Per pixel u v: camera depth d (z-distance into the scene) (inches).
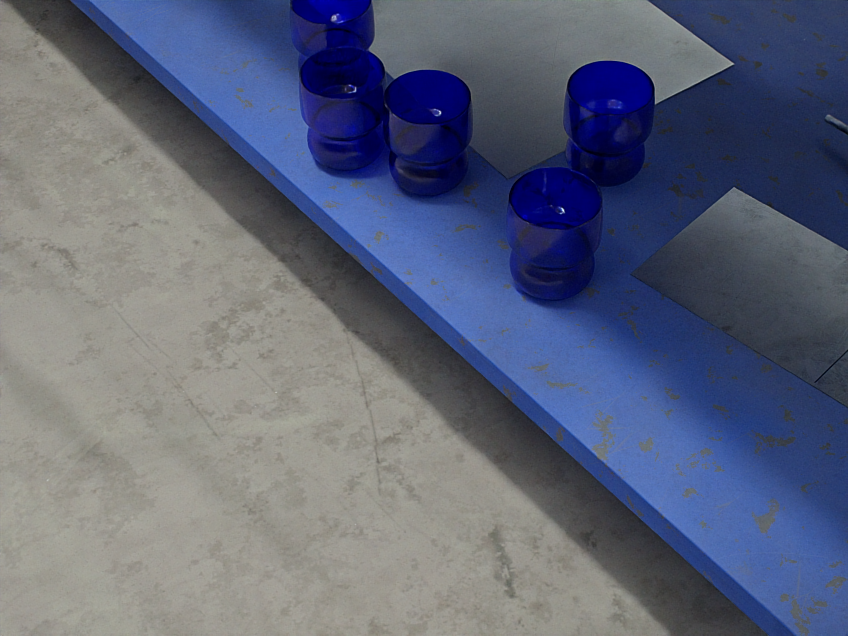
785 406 54.23
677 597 58.42
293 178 62.37
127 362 66.58
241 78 66.60
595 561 59.54
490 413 64.42
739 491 51.86
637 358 55.79
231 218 72.35
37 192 73.73
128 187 73.86
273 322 67.98
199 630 57.79
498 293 58.01
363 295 68.97
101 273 70.12
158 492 62.01
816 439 53.25
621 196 61.39
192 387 65.60
